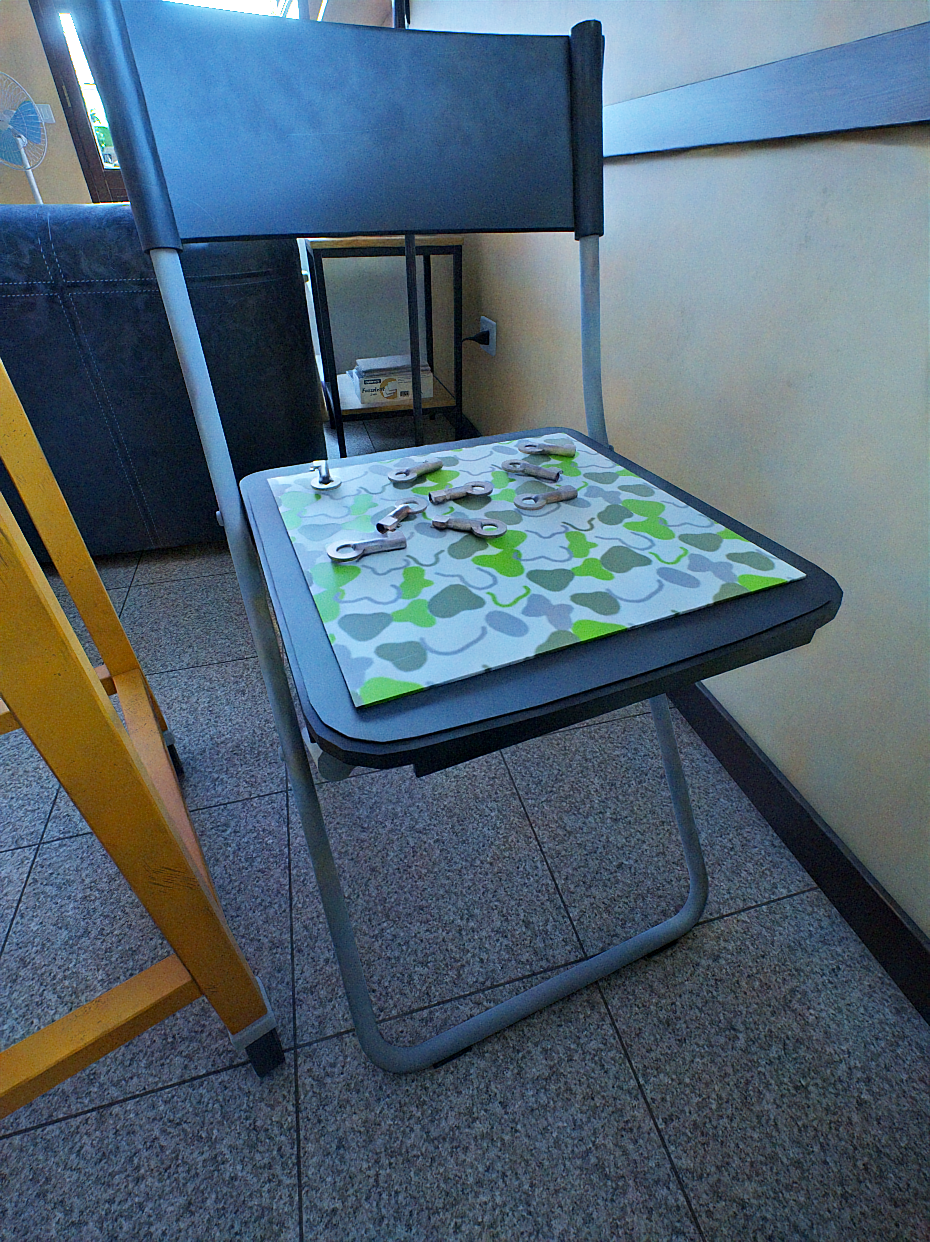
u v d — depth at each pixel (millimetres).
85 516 1151
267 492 505
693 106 671
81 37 386
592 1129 507
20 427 518
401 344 2182
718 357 719
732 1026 569
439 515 441
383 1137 503
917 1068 542
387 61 485
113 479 1122
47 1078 383
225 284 1008
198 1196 474
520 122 524
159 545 1229
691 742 864
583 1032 566
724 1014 578
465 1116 515
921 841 557
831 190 540
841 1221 461
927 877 557
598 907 665
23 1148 499
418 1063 532
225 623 1107
